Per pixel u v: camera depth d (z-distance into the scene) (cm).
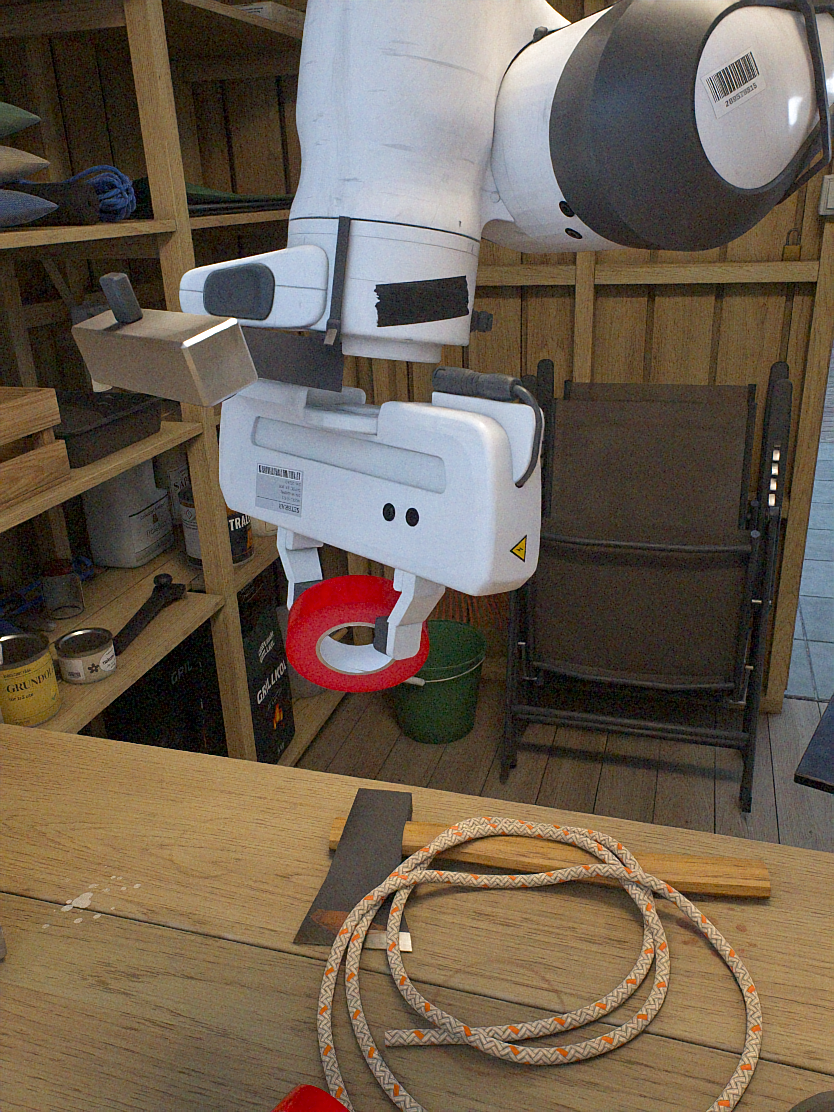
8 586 198.5
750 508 210.7
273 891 70.6
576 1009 59.6
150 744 219.4
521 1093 54.3
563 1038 57.7
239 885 71.3
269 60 220.2
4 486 127.8
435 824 73.9
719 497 209.0
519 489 37.6
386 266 38.1
